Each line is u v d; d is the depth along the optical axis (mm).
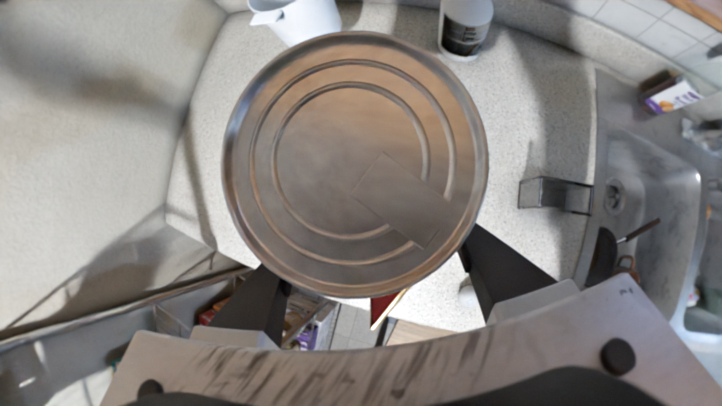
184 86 506
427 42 428
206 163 516
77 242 298
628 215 474
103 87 296
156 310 531
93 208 332
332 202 69
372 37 63
